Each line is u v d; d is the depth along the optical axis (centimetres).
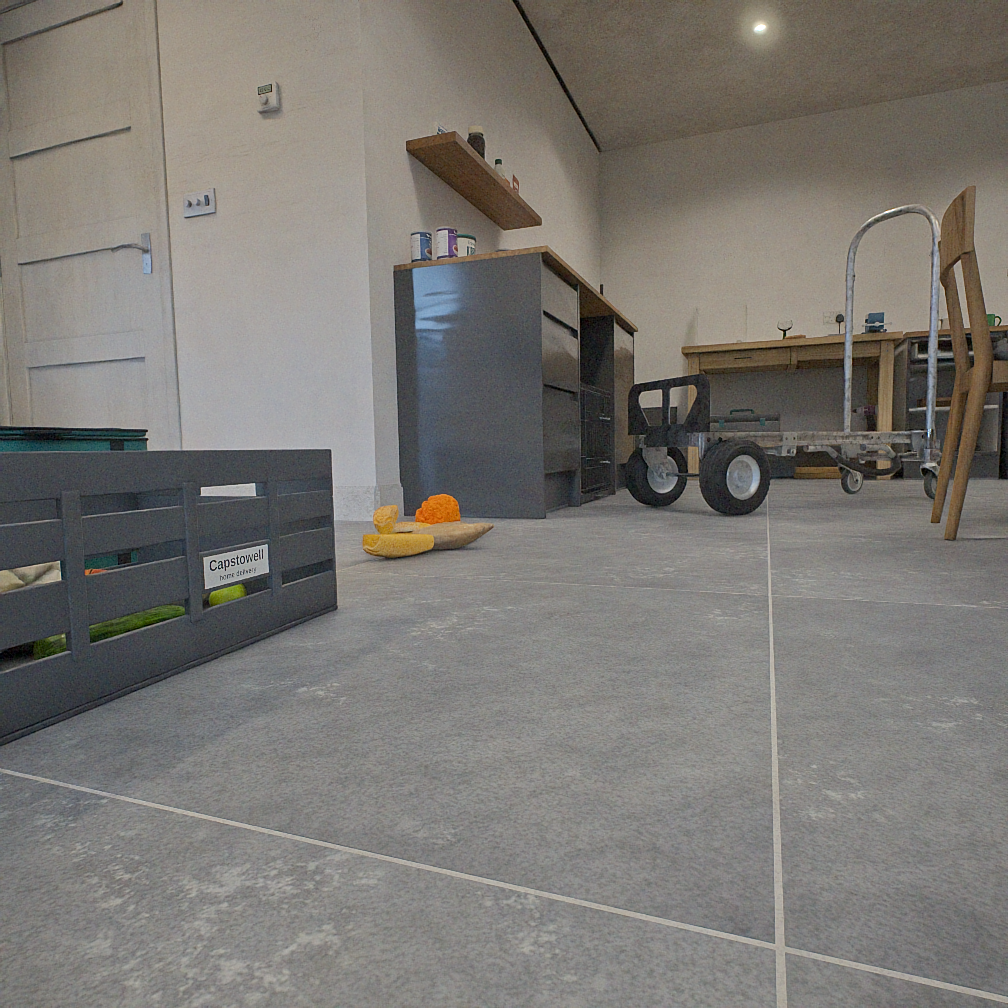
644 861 38.5
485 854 39.5
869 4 355.7
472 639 84.3
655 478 262.7
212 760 52.3
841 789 46.1
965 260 155.5
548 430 231.3
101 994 29.7
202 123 244.6
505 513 232.2
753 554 145.6
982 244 445.1
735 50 394.9
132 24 252.5
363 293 226.9
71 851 40.5
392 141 238.7
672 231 513.7
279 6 229.1
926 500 271.0
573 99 446.9
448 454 238.0
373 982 30.1
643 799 45.3
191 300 253.2
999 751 51.3
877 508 241.9
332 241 229.4
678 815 43.2
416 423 241.5
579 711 60.6
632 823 42.4
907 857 38.4
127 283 265.9
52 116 272.7
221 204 244.6
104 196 266.4
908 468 422.5
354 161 223.9
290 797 46.4
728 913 34.1
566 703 62.6
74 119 266.8
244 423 249.2
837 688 65.1
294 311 237.3
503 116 337.7
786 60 406.2
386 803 45.4
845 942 32.0
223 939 32.9
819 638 81.9
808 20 368.2
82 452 62.1
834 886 36.0
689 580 118.7
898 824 41.7
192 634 74.8
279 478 88.8
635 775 48.6
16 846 41.2
